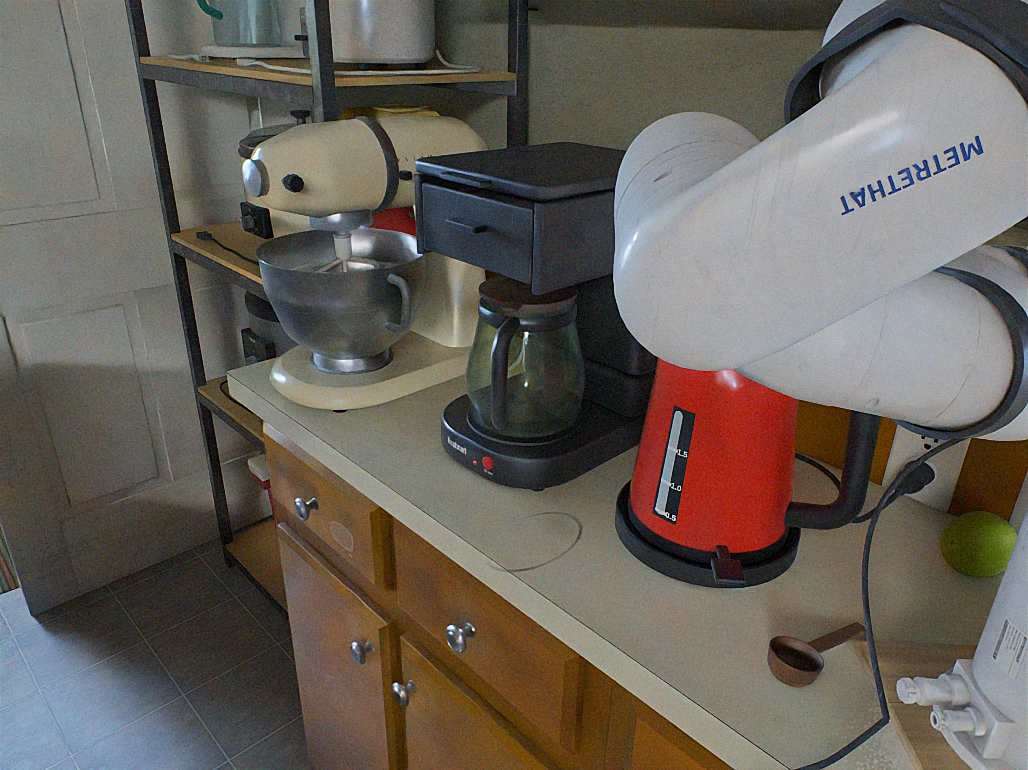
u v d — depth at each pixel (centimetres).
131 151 170.9
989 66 24.9
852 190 27.2
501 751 85.1
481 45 144.5
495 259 72.9
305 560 112.2
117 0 159.8
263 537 208.9
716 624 64.8
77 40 157.7
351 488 95.2
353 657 101.9
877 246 28.2
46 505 182.7
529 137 142.3
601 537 75.6
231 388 109.3
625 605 66.7
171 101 173.6
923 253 28.5
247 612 193.6
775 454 66.3
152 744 157.8
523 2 129.4
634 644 62.5
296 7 156.1
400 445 91.1
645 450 71.5
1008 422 39.0
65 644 182.2
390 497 83.6
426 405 100.8
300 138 88.2
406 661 96.6
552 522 77.6
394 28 125.8
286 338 167.5
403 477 84.7
